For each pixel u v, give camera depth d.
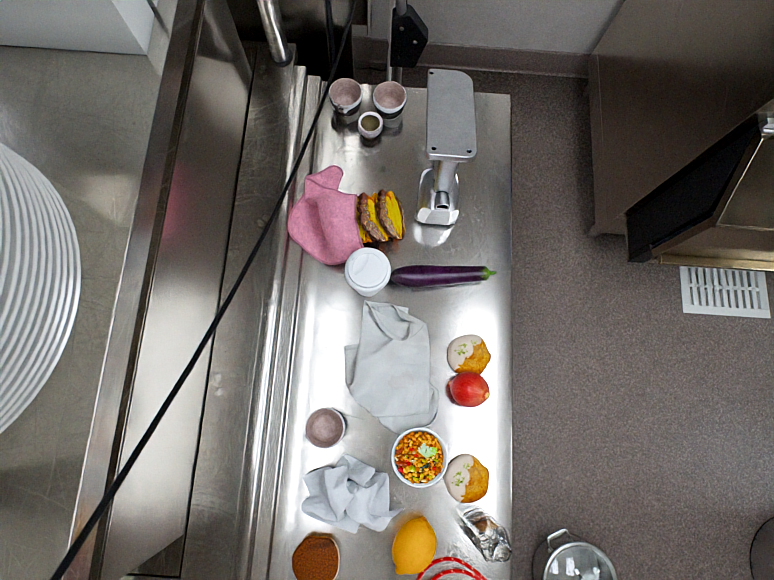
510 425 0.970
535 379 1.848
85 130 0.459
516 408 1.821
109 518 0.606
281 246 0.996
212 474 0.888
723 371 1.873
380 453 0.951
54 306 0.366
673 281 1.956
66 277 0.389
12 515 0.378
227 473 0.889
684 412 1.832
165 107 0.487
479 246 1.060
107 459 0.422
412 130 1.124
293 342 0.998
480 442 0.961
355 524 0.913
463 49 2.066
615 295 1.936
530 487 1.754
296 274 1.016
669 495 1.759
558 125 2.116
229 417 0.913
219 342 0.946
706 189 1.267
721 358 1.885
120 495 0.625
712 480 1.775
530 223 2.002
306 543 0.883
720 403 1.843
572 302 1.925
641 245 1.569
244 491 0.882
